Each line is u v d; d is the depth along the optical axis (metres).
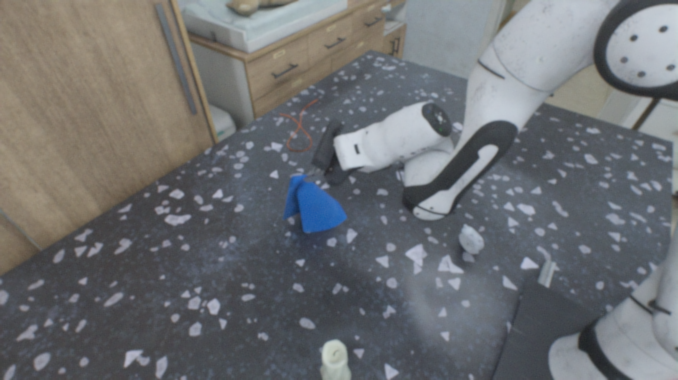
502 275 0.823
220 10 1.658
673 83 0.294
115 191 1.045
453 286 0.800
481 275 0.822
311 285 0.797
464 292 0.790
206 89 1.800
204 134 1.238
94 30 0.828
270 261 0.843
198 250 0.863
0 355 0.679
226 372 0.662
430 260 0.851
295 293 0.782
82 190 0.962
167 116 1.085
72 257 0.844
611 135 1.245
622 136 1.241
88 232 0.899
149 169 1.111
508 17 4.353
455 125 1.278
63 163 0.893
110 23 0.850
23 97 0.769
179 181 1.042
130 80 0.946
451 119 1.306
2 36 0.701
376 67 1.616
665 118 1.782
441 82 1.518
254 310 0.752
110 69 0.893
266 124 1.266
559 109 1.368
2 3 0.682
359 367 0.672
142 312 0.746
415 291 0.790
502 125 0.468
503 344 0.707
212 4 1.658
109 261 0.837
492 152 0.497
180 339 0.705
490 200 1.002
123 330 0.717
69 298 0.767
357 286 0.797
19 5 0.703
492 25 2.444
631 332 0.492
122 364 0.670
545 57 0.404
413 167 0.633
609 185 1.054
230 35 1.492
